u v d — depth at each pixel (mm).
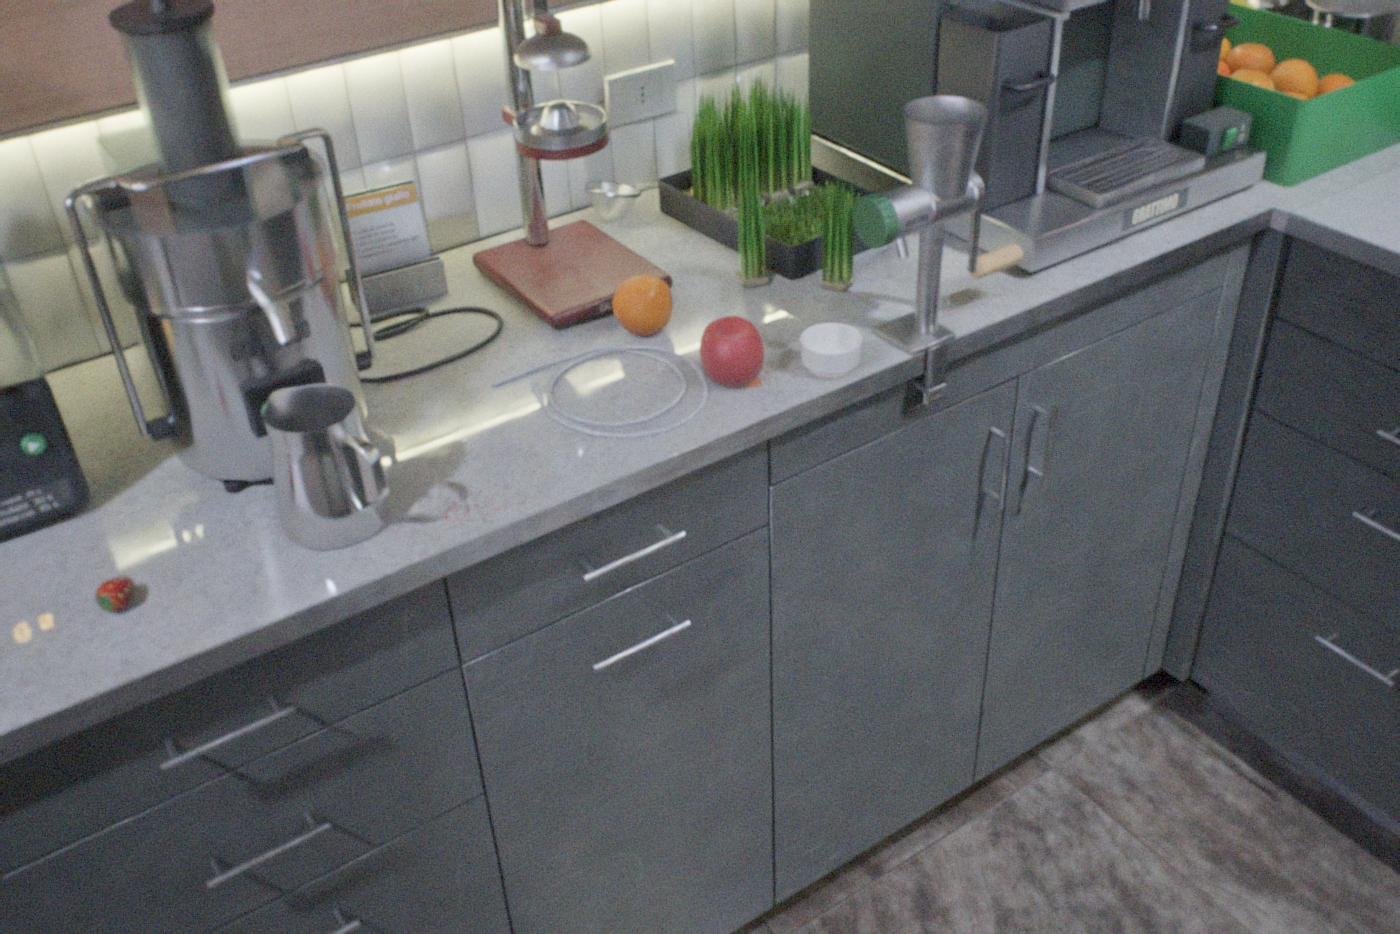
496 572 1400
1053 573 2043
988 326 1644
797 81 2090
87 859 1274
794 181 1921
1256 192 1926
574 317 1665
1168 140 1921
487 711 1488
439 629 1392
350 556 1321
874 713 1939
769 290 1742
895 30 1785
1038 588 2038
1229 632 2268
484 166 1849
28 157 1519
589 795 1657
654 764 1702
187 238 1240
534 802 1604
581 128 1630
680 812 1781
